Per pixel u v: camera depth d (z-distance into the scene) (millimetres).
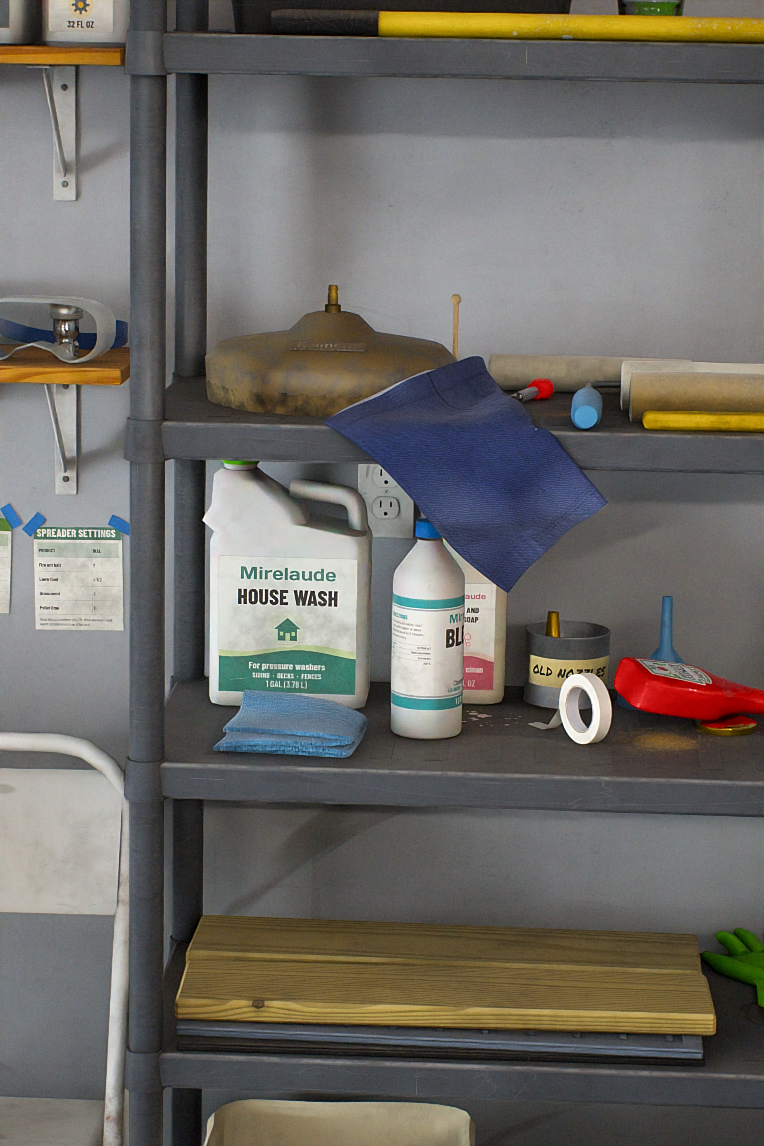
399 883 3539
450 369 3065
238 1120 3321
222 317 3411
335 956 3269
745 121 3331
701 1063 3070
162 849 3046
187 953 3280
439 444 2913
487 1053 3077
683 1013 3101
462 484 2912
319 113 3357
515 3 2919
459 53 2851
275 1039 3098
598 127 3342
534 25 2856
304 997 3129
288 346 3035
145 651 2989
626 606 3454
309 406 3001
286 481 3446
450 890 3537
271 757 3047
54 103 3283
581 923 3536
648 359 3210
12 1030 3606
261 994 3136
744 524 3426
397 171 3365
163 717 3018
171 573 3477
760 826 3499
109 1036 3256
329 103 3354
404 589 3102
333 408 3000
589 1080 3059
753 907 3520
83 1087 3616
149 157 2886
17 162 3388
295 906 3553
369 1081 3073
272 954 3274
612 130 3342
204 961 3242
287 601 3233
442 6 2922
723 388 2980
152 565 2971
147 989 3063
